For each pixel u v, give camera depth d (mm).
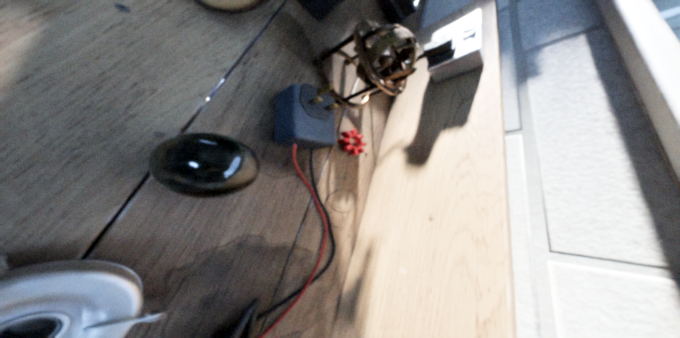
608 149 231
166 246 162
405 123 391
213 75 198
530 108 308
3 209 115
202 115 188
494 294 194
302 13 288
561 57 316
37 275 103
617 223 200
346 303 282
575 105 272
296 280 244
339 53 312
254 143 221
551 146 266
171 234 165
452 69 356
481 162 263
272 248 225
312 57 295
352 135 321
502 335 177
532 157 274
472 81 340
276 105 235
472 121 302
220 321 184
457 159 286
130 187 151
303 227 258
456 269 222
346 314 274
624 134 229
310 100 218
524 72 344
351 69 359
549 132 275
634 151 217
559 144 262
